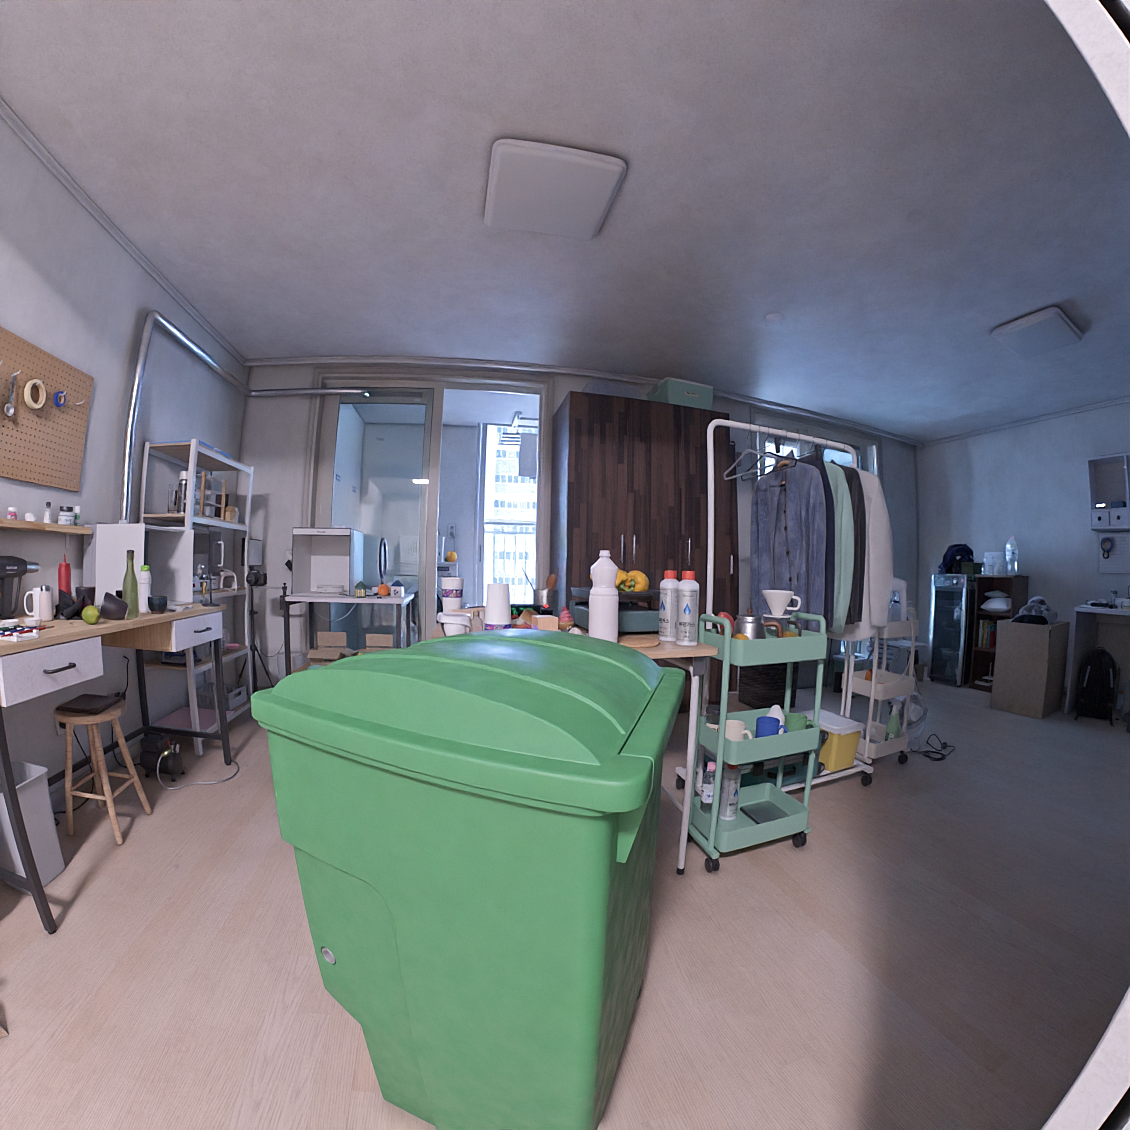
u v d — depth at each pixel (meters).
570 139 1.296
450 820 0.441
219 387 2.538
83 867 0.847
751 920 1.117
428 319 2.609
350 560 2.808
